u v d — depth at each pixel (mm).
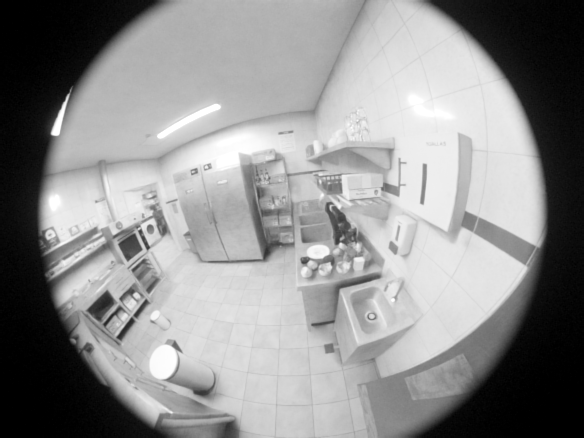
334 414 313
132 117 604
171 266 2452
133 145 1105
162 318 1015
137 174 1733
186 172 1850
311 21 305
